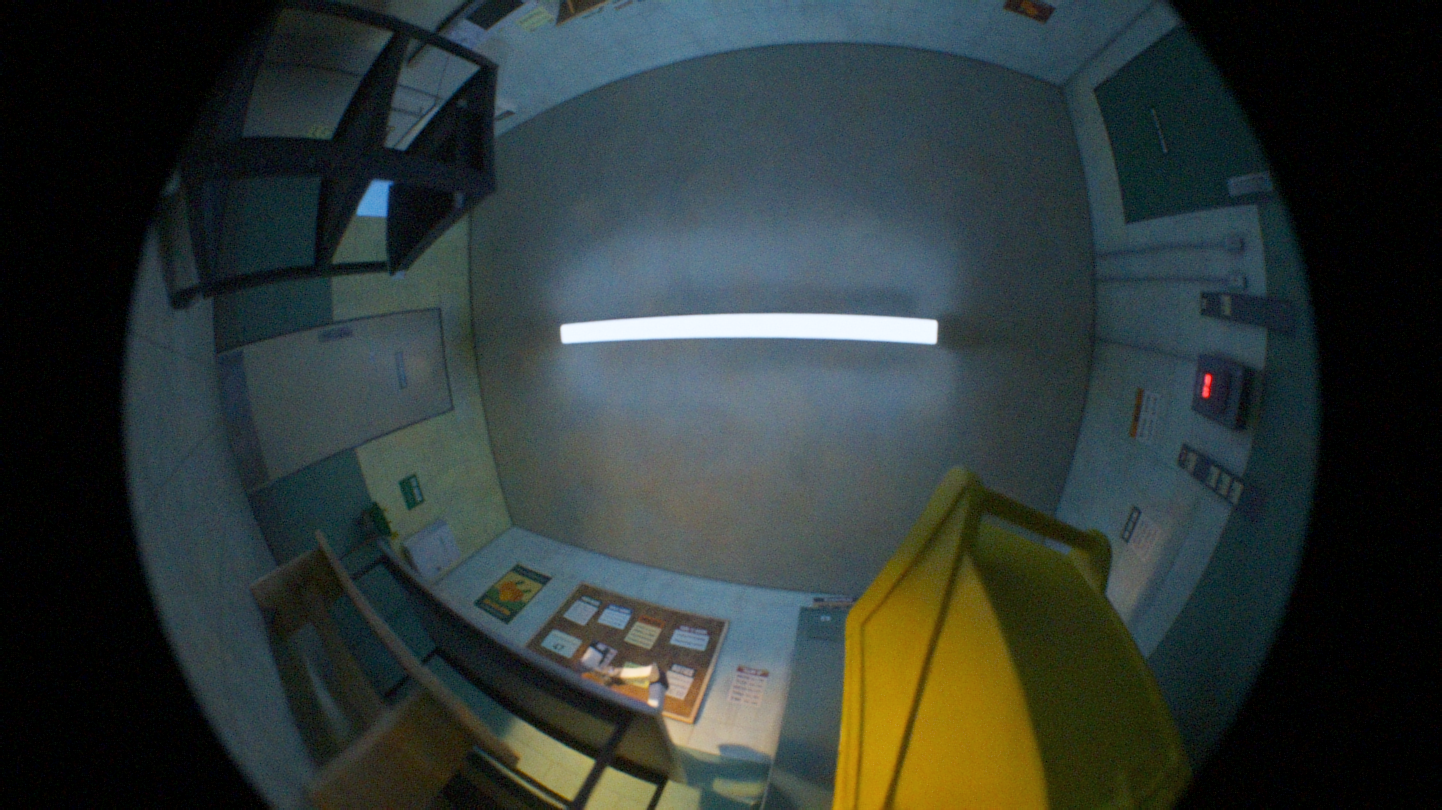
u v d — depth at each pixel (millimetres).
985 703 326
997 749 232
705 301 2020
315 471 1186
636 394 2314
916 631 638
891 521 2055
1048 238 1299
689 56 1538
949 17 779
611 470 2553
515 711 977
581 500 2743
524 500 2999
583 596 2314
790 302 1889
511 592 2249
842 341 1866
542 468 2786
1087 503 1325
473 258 2448
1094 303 1275
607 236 2070
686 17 1142
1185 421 562
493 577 2381
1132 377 980
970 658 434
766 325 1877
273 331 816
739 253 1888
